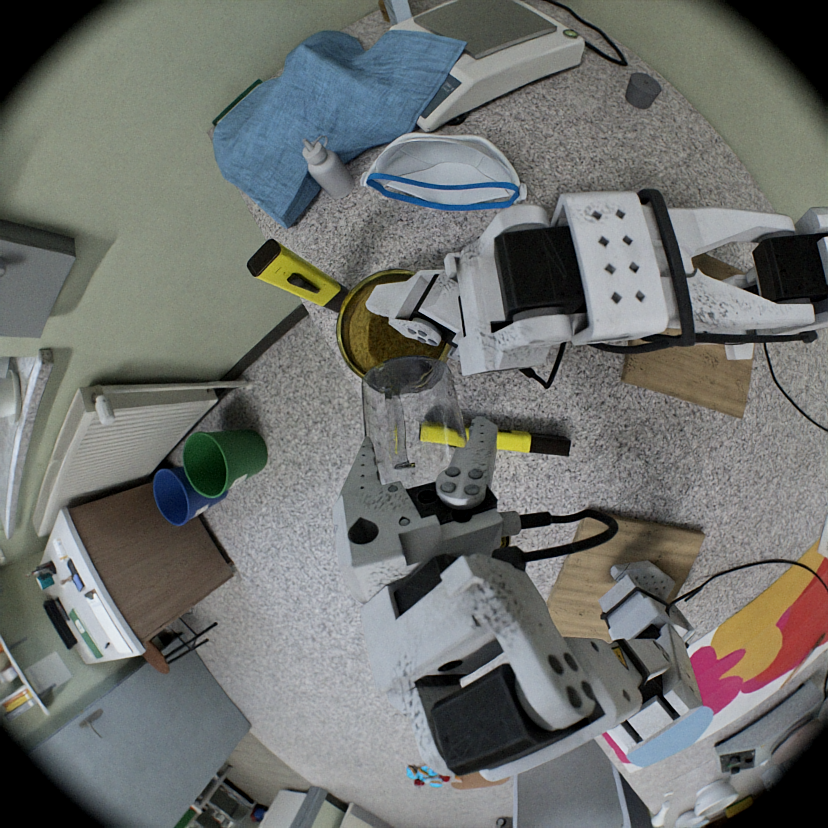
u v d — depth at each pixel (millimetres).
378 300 222
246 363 1370
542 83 280
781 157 170
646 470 310
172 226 534
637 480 313
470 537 118
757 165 214
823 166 121
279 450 1423
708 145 240
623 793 544
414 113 294
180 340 911
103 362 708
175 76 257
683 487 300
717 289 88
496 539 121
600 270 90
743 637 282
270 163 364
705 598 299
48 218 291
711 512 293
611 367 309
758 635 274
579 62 247
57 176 249
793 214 205
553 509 335
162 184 428
